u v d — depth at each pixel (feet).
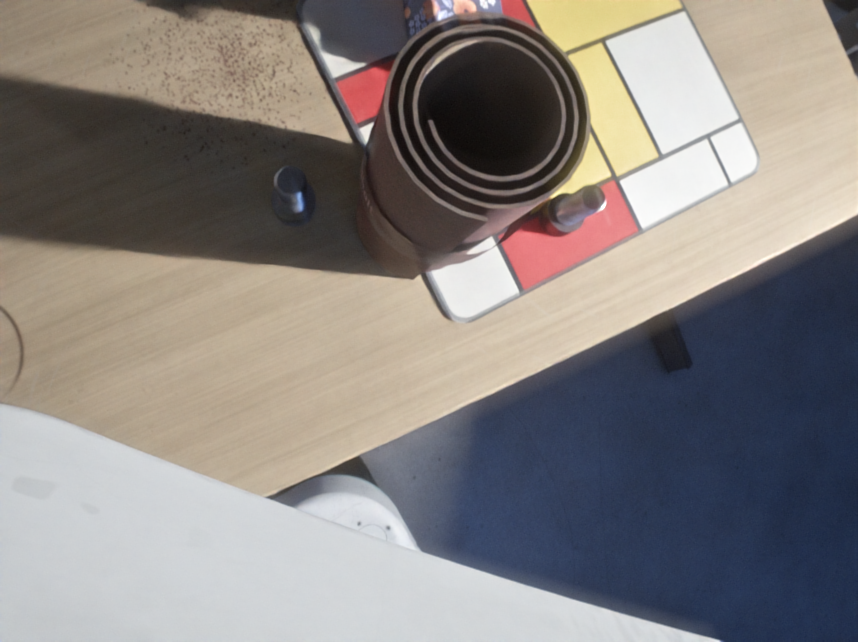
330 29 1.435
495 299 1.478
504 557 4.477
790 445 4.980
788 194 1.658
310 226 1.411
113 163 1.335
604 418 4.669
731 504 4.848
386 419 1.423
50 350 1.293
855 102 1.728
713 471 4.828
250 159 1.392
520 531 4.508
